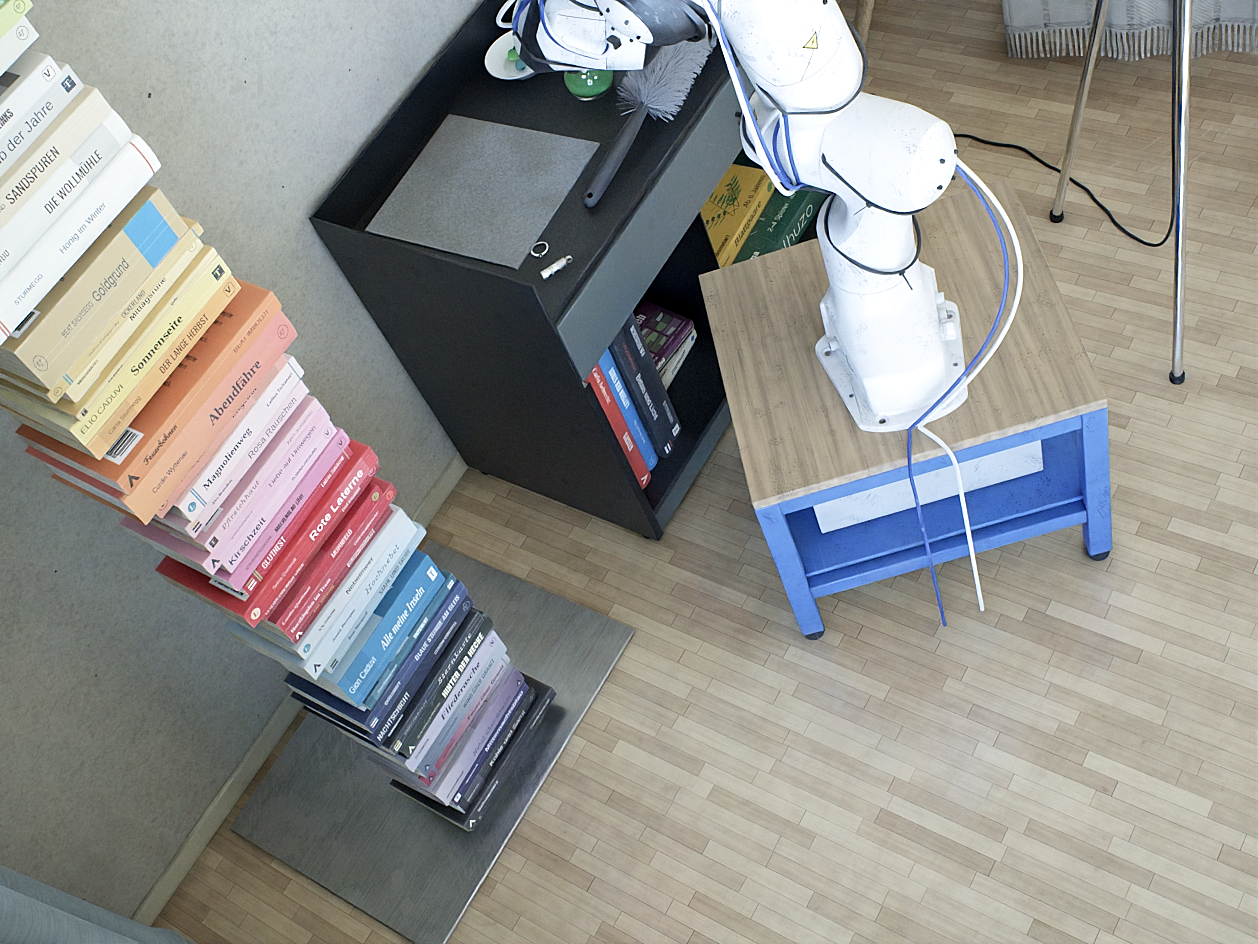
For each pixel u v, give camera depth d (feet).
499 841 6.731
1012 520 6.445
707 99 6.564
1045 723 6.361
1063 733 6.315
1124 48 8.430
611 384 6.848
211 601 5.141
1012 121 8.356
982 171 8.210
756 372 6.311
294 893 6.901
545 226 6.370
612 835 6.624
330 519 5.253
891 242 5.564
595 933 6.394
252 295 4.658
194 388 4.503
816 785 6.491
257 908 6.911
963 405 5.927
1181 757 6.122
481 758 6.656
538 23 5.556
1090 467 6.108
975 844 6.156
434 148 6.853
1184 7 5.818
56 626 6.052
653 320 7.712
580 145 6.585
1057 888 5.968
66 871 6.499
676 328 7.638
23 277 3.950
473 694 6.433
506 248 6.349
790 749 6.618
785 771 6.567
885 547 6.488
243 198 6.207
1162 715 6.241
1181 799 6.027
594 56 5.677
